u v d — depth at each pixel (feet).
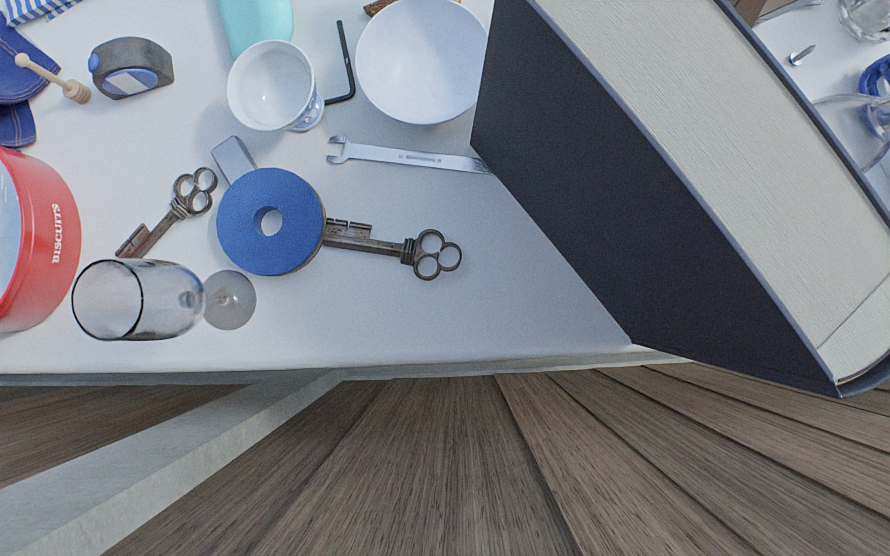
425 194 1.884
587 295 1.873
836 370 0.831
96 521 1.078
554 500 1.383
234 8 1.771
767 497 1.258
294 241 1.796
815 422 1.867
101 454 1.511
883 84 1.898
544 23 0.828
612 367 3.761
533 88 1.055
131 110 1.894
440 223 1.880
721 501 1.266
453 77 1.854
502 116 1.346
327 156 1.873
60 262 1.758
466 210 1.882
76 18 1.907
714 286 0.977
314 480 1.606
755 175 0.836
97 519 1.082
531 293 1.873
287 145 1.889
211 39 1.902
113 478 1.286
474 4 1.906
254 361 1.869
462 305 1.872
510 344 1.868
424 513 1.349
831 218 0.836
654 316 1.435
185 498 1.456
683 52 0.840
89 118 1.894
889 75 1.738
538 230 1.880
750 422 1.987
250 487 1.568
